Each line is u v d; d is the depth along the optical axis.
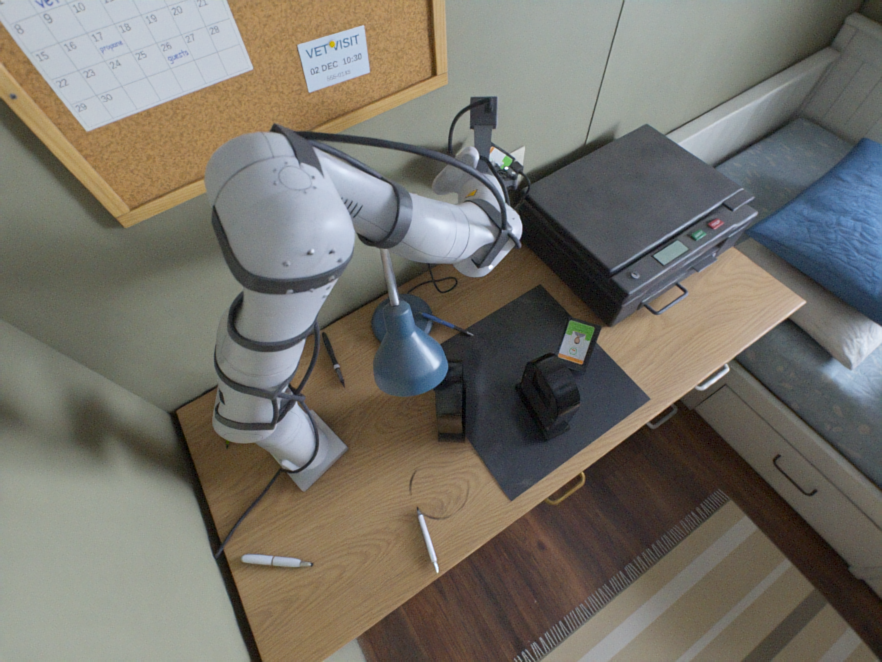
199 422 0.978
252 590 0.806
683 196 1.008
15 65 0.448
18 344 0.645
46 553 0.492
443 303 1.096
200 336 0.887
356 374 1.013
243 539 0.850
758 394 1.340
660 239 0.951
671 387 0.951
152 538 0.692
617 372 0.974
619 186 1.036
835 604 1.335
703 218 1.009
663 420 1.413
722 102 1.400
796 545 1.423
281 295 0.339
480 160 0.703
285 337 0.413
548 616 1.370
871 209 1.114
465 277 1.131
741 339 0.997
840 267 1.077
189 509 0.852
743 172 1.550
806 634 1.299
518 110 0.920
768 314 1.024
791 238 1.134
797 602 1.341
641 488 1.541
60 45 0.457
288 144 0.319
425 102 0.777
